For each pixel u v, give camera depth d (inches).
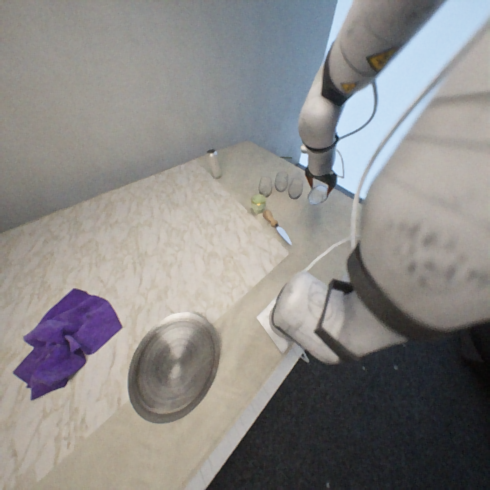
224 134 50.32
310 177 19.19
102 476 10.29
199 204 29.81
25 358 14.18
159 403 12.09
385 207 2.73
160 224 26.35
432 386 32.64
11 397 12.54
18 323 16.18
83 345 14.80
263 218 27.70
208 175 36.52
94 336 15.62
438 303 2.37
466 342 36.76
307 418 29.72
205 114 42.27
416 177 2.21
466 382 32.97
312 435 28.26
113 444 11.25
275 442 27.66
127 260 21.75
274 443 27.58
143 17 24.92
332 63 5.79
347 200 31.52
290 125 70.12
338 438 28.00
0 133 22.14
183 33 29.40
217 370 14.43
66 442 11.16
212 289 19.48
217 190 32.74
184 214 28.00
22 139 23.89
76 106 25.87
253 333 16.52
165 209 28.79
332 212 29.08
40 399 12.57
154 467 10.66
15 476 10.05
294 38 45.45
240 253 22.99
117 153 34.04
